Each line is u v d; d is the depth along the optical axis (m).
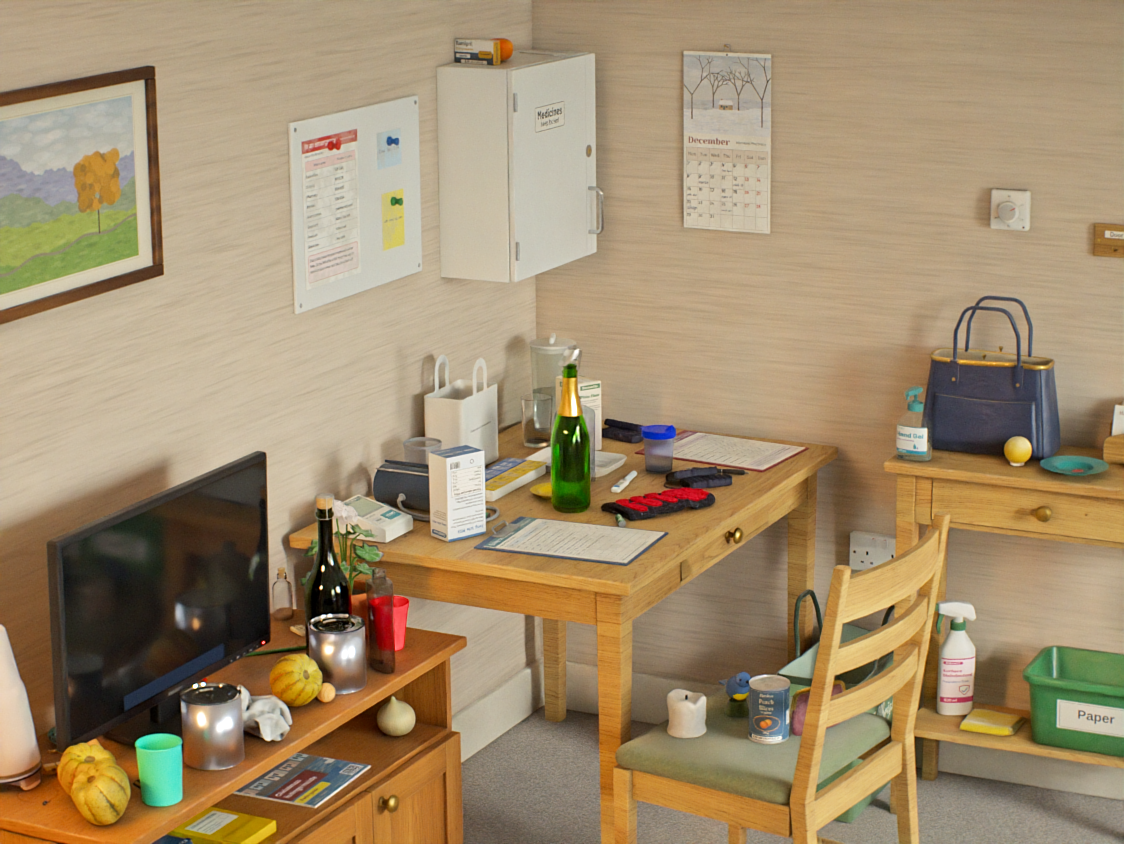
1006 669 5.491
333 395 5.058
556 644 5.897
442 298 5.424
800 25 5.365
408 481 5.053
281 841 4.270
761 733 4.543
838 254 5.450
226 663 4.415
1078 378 5.260
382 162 5.116
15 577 4.186
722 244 5.573
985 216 5.273
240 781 4.074
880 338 5.450
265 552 4.486
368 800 4.489
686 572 4.921
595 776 5.617
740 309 5.590
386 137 5.119
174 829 4.269
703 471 5.244
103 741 4.226
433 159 5.323
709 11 5.455
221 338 4.672
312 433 5.001
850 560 5.580
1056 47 5.114
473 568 4.738
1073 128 5.138
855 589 4.248
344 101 4.974
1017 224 5.221
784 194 5.475
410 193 5.235
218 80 4.570
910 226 5.357
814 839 4.368
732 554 5.742
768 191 5.481
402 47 5.156
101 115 4.252
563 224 5.498
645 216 5.645
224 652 4.404
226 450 4.728
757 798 4.386
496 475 5.233
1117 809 5.372
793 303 5.526
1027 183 5.213
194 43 4.488
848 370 5.503
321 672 4.435
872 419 5.503
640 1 5.526
